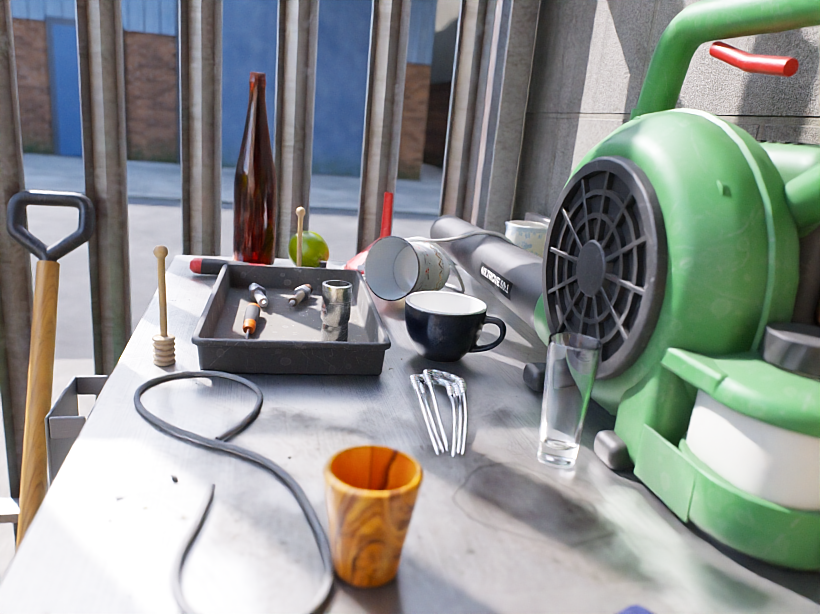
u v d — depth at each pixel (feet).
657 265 1.383
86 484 1.303
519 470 1.511
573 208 1.755
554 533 1.284
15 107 3.277
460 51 3.720
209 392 1.770
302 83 3.567
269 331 2.260
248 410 1.685
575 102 3.279
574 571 1.177
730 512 1.230
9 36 3.185
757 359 1.287
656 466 1.422
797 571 1.233
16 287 3.536
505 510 1.347
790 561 1.190
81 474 1.336
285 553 1.150
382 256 2.806
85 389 2.367
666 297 1.386
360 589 1.083
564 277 1.830
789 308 1.340
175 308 2.457
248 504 1.287
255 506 1.282
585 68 3.186
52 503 1.234
